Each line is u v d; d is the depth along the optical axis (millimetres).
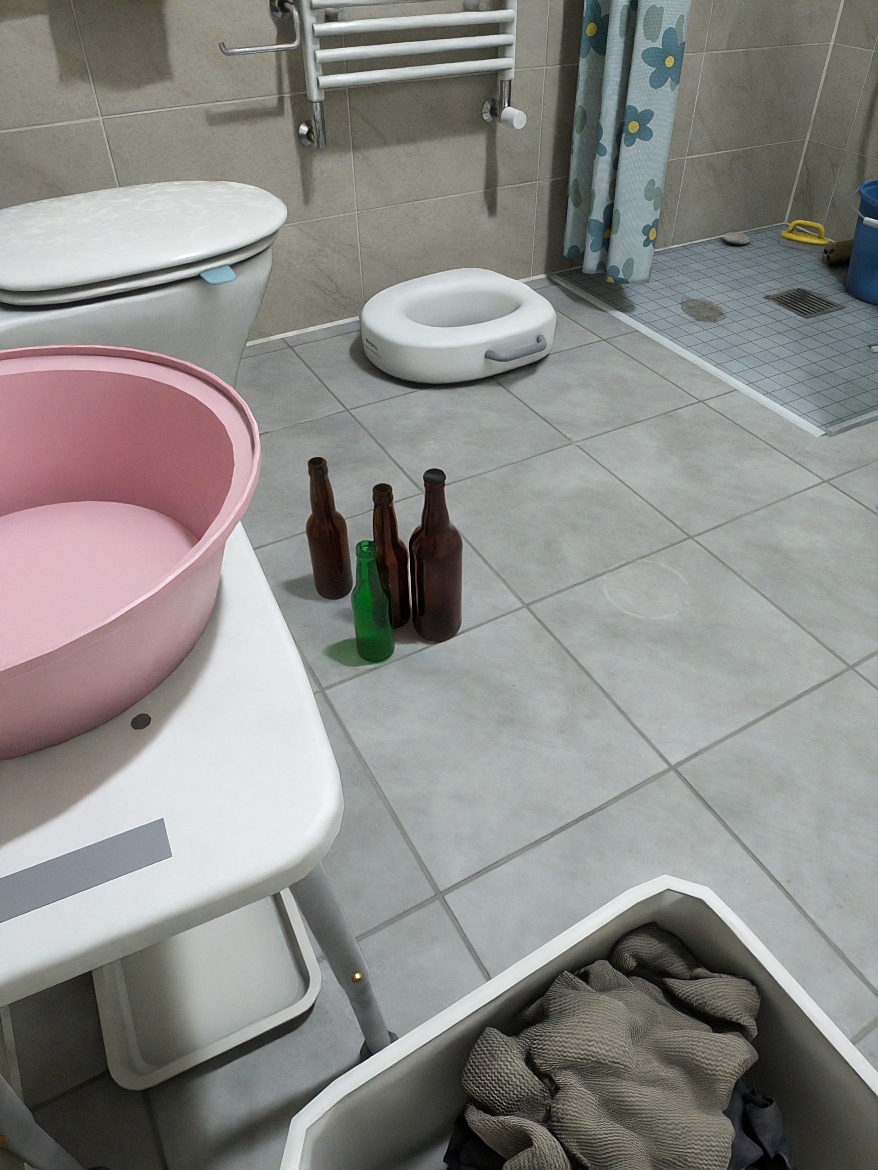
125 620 357
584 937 563
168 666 455
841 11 2092
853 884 858
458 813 927
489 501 1381
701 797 942
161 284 1067
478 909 840
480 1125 485
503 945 812
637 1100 489
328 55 1469
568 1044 518
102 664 391
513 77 1688
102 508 585
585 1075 514
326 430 1555
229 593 523
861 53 2087
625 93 1663
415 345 1603
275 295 1797
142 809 403
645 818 921
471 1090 521
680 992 575
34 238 1066
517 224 2004
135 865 380
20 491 577
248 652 484
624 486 1415
